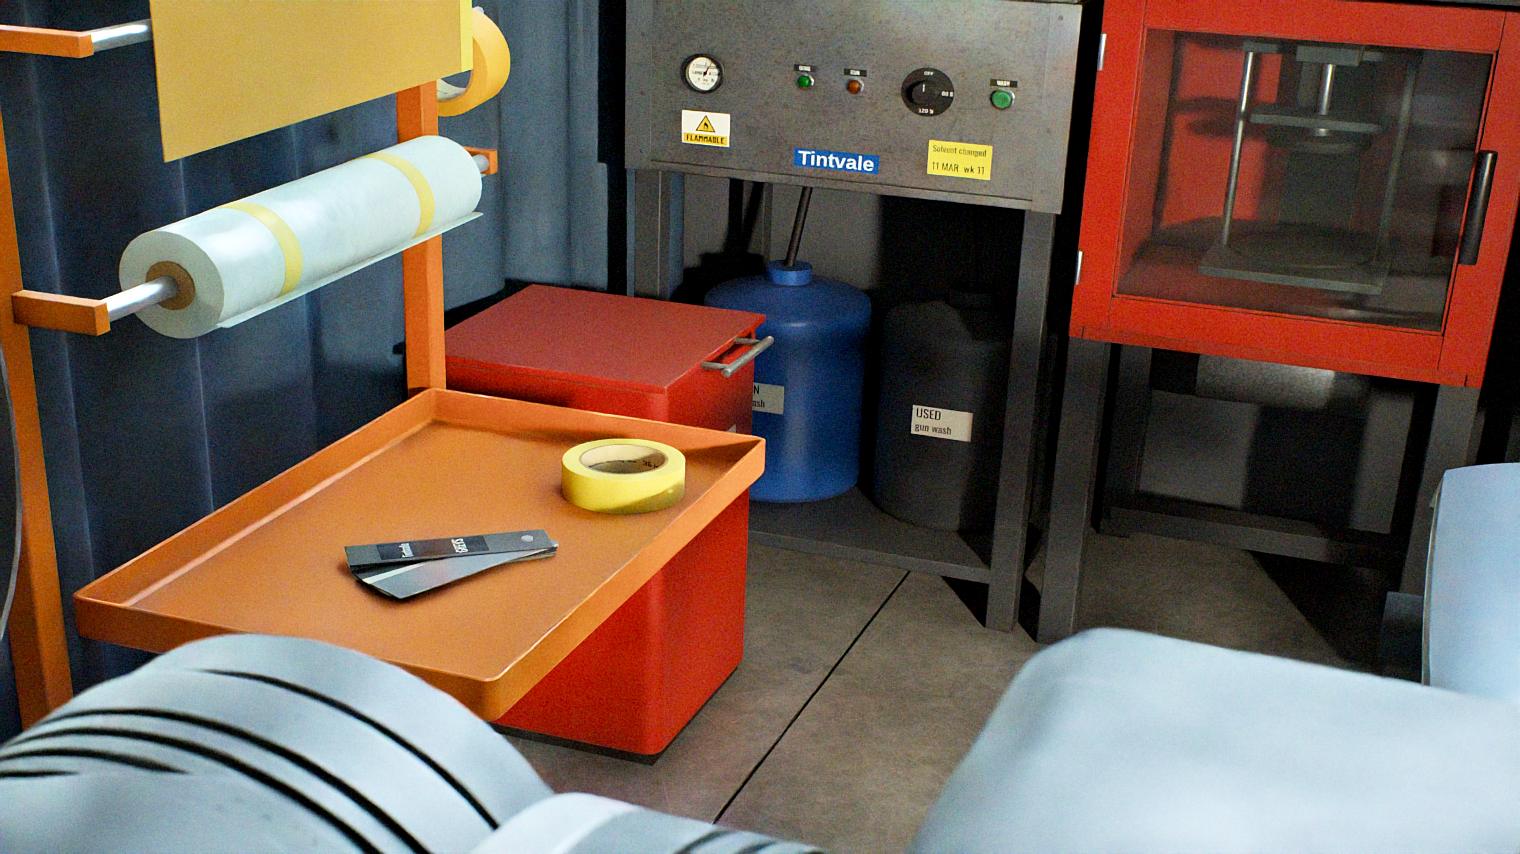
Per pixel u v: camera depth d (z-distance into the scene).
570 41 2.829
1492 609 1.177
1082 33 2.532
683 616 2.471
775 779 2.469
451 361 2.351
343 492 1.808
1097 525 3.279
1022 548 2.845
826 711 2.642
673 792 2.433
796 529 2.983
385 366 2.426
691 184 3.342
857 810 2.404
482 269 2.619
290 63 1.512
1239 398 2.924
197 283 1.451
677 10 2.691
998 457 2.937
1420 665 1.244
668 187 2.840
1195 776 0.217
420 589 1.592
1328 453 3.124
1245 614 2.963
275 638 0.293
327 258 1.571
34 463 1.445
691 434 1.901
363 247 1.621
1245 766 0.219
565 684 2.480
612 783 2.450
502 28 2.629
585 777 2.463
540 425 1.959
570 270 2.852
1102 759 0.220
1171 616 2.950
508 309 2.535
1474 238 2.335
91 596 1.530
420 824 0.263
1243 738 0.225
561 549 1.697
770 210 3.275
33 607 1.477
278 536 1.709
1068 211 3.126
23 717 1.526
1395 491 3.108
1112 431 3.165
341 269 1.612
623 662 2.435
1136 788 0.214
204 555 1.662
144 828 0.239
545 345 2.395
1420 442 3.064
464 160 1.772
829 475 3.080
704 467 1.891
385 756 0.268
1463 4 2.778
